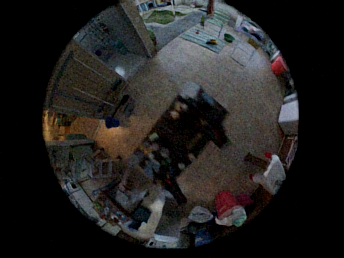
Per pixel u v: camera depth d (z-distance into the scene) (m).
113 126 1.790
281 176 0.531
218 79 1.743
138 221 1.212
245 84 1.632
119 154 1.931
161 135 1.028
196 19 2.002
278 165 0.603
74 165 1.188
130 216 1.026
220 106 0.958
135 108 1.955
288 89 1.168
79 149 1.500
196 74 1.822
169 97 1.862
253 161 1.183
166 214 1.503
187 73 1.852
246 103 1.605
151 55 1.959
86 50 0.688
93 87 1.277
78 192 1.711
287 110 1.012
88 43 1.729
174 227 1.041
